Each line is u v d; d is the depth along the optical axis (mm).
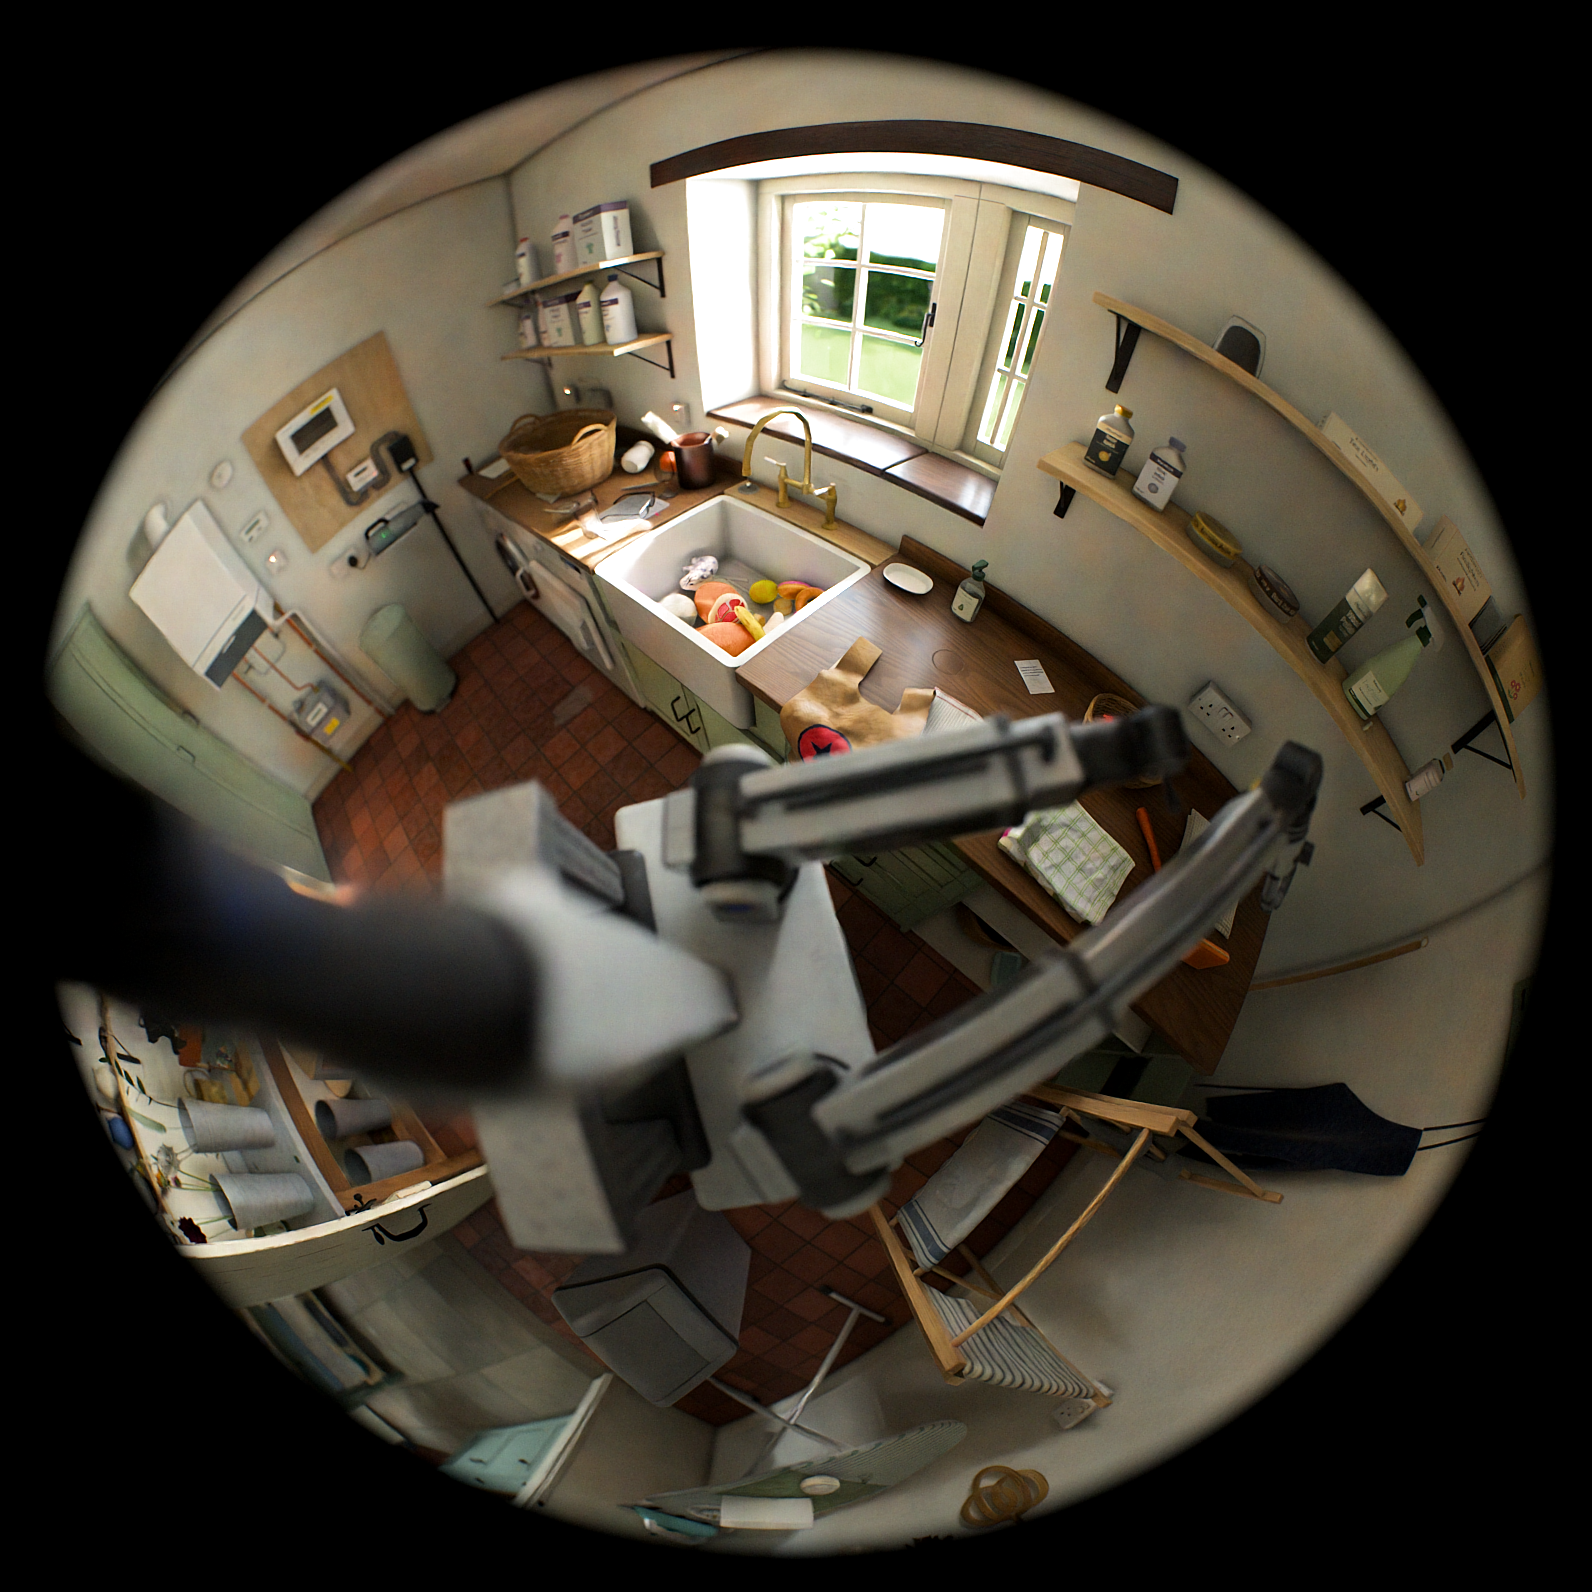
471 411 1298
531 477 1221
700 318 865
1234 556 455
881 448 1058
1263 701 656
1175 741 342
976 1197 733
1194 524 481
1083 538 775
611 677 2045
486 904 120
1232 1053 954
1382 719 392
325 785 1855
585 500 1305
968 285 574
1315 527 343
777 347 1065
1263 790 317
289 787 1621
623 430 1474
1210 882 320
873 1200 334
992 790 386
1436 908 318
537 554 1516
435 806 1835
